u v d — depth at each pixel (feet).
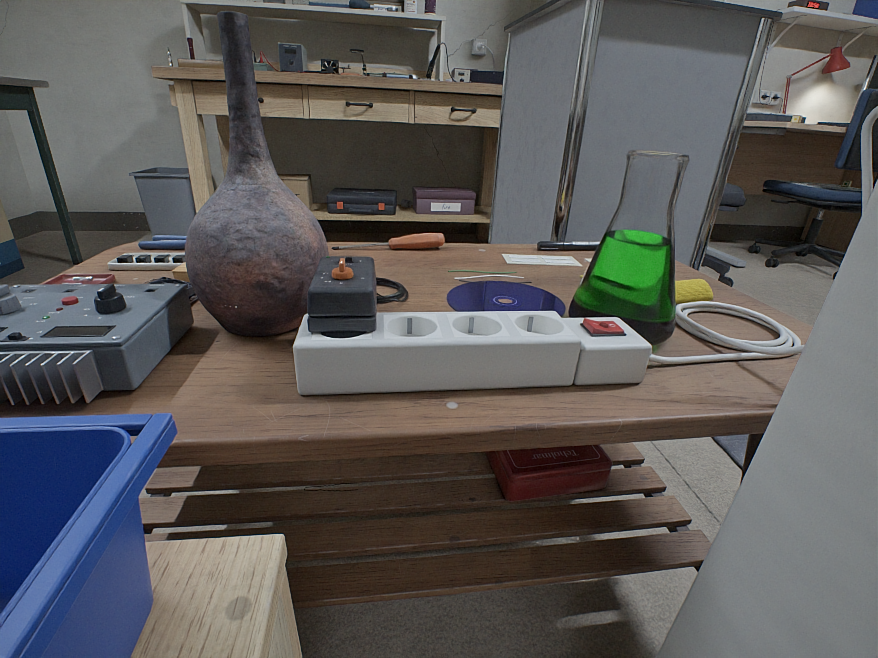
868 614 0.729
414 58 7.500
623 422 1.025
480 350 1.057
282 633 0.843
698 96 2.815
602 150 2.850
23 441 0.634
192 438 0.897
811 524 0.838
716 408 1.086
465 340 1.050
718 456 3.118
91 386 0.956
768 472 0.938
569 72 2.724
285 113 5.971
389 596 1.575
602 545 1.802
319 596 1.552
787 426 0.892
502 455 2.038
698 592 1.151
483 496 2.018
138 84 7.106
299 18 6.853
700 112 2.865
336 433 0.937
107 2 6.574
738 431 1.090
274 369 1.157
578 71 2.603
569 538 2.438
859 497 0.749
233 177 1.186
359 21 6.907
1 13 6.429
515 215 3.739
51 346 0.944
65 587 0.438
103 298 1.068
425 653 1.865
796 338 1.452
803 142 8.511
